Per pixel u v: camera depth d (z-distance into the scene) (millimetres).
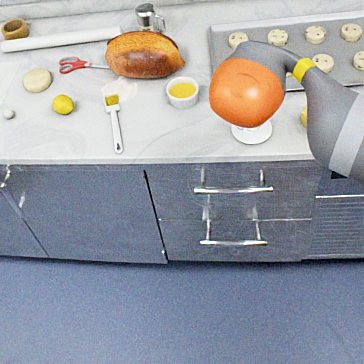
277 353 1487
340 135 656
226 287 1711
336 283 1610
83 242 1669
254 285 1689
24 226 1653
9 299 1878
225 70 776
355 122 648
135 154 1202
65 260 1961
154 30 1528
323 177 1222
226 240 1408
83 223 1562
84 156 1237
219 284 1727
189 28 1539
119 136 1248
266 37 1414
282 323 1558
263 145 1125
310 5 1480
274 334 1537
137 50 1352
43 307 1821
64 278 1898
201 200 1346
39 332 1745
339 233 1418
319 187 1257
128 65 1363
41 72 1485
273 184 1237
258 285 1685
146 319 1693
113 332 1684
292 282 1659
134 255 1682
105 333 1688
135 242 1604
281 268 1710
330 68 1233
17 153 1301
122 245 1637
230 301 1667
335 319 1516
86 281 1867
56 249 1752
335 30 1363
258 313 1607
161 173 1279
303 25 1414
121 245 1638
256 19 1492
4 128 1389
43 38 1619
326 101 686
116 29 1559
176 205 1386
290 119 1163
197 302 1696
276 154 1098
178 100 1253
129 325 1691
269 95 739
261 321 1583
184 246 1572
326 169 1196
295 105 1193
